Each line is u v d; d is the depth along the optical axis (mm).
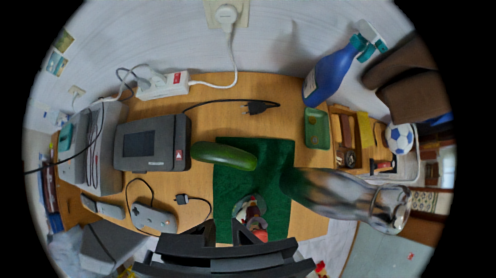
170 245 60
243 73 319
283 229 286
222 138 300
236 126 307
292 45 224
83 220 584
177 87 273
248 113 310
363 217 72
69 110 264
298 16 138
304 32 176
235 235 96
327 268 1013
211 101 305
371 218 60
